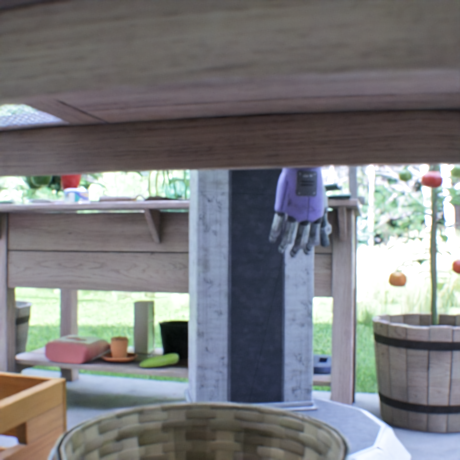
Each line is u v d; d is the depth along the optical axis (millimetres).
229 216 1255
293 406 1261
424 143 696
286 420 654
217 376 1240
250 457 675
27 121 822
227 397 1240
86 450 599
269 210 1271
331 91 628
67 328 2510
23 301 2641
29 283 2026
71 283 1985
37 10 381
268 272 1265
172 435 683
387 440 1069
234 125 755
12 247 2049
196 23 352
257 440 675
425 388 1807
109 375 2658
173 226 1901
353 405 2170
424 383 1807
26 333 2463
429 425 1810
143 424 664
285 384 1263
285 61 338
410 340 1828
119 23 365
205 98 665
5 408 624
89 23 371
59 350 2051
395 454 1061
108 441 632
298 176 879
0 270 2049
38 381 763
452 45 315
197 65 351
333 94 641
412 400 1834
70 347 2044
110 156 796
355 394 2204
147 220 1847
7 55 386
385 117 708
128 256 1936
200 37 351
